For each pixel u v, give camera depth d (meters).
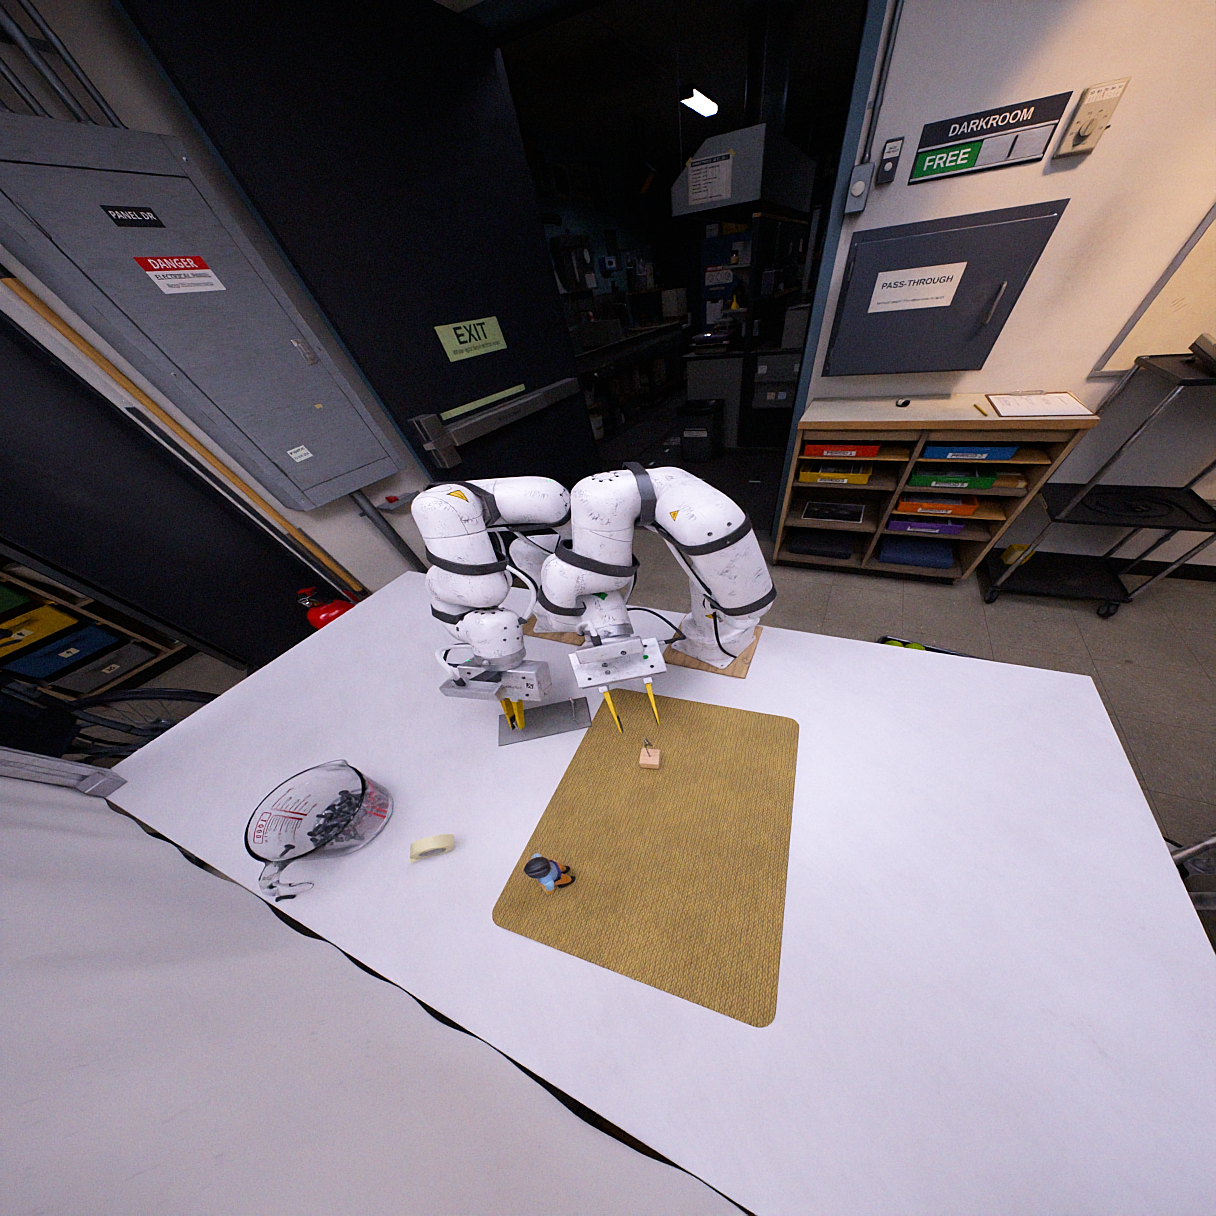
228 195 0.870
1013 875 0.486
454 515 0.478
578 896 0.516
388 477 1.352
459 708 0.784
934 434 1.346
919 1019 0.404
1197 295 1.100
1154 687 1.351
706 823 0.567
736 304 2.707
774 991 0.429
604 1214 0.285
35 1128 0.202
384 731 0.760
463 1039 0.418
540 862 0.431
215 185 0.850
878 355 1.349
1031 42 0.901
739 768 0.624
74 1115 0.214
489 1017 0.440
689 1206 0.314
